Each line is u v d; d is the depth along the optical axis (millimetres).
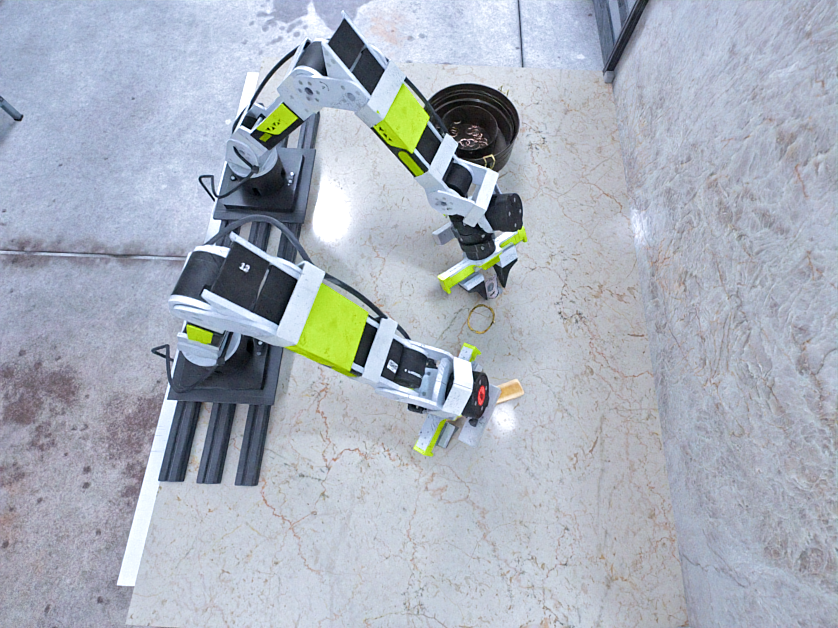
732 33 624
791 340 499
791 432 493
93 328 1685
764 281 543
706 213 663
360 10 2324
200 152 1987
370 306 465
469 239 732
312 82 538
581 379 788
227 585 671
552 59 2204
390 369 502
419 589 670
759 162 561
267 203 857
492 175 661
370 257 873
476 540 695
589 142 979
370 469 732
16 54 2198
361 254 875
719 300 624
